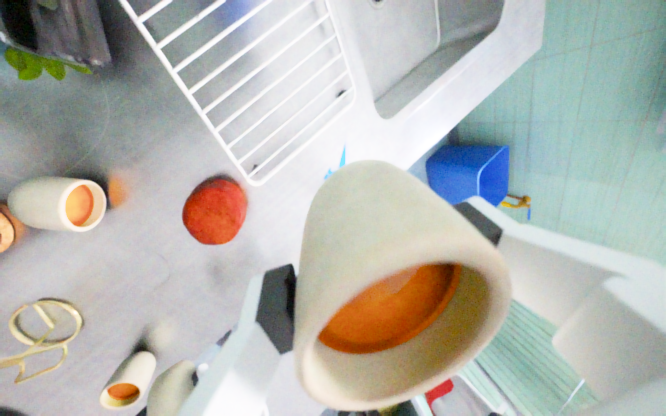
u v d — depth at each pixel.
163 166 0.292
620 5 0.707
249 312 0.050
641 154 0.820
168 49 0.257
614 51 0.763
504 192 1.415
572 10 0.807
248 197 0.353
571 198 1.113
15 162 0.235
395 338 0.069
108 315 0.321
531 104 1.076
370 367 0.065
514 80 1.094
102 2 0.225
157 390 0.245
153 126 0.274
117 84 0.249
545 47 0.926
